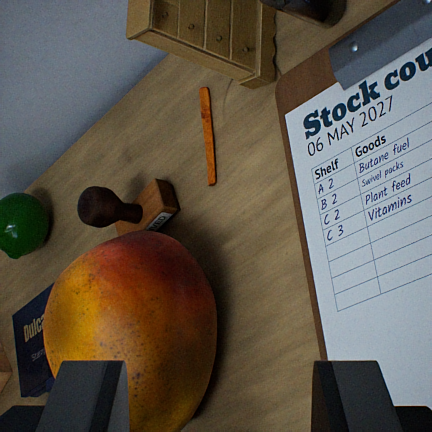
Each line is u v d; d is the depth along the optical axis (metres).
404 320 0.553
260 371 0.644
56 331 0.630
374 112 0.595
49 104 0.842
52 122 0.869
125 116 0.818
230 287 0.680
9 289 0.930
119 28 0.767
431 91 0.563
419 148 0.563
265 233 0.661
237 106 0.705
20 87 0.811
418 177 0.561
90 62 0.800
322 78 0.636
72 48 0.778
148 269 0.620
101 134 0.843
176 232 0.739
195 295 0.629
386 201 0.576
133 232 0.665
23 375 0.848
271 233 0.656
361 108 0.604
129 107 0.816
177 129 0.758
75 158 0.871
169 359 0.615
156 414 0.624
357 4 0.626
